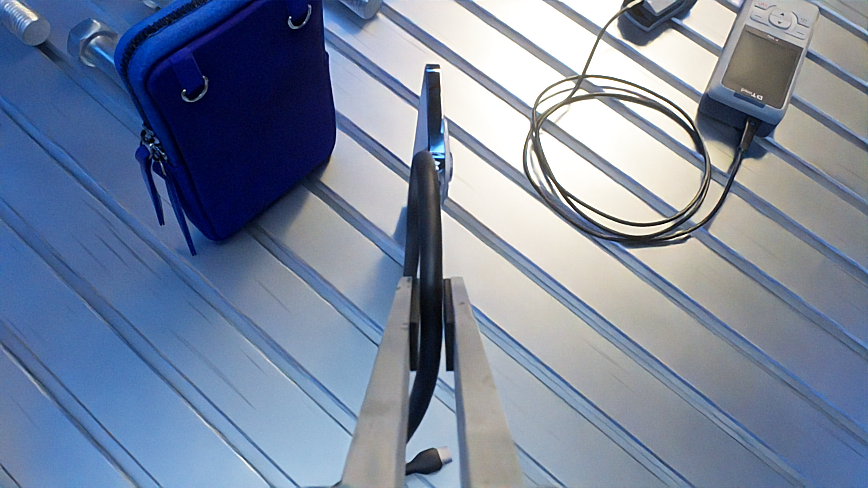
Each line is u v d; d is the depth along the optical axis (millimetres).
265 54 352
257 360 428
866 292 473
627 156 508
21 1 509
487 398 128
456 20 554
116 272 447
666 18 562
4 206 475
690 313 471
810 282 473
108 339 428
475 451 111
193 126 349
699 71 546
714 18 571
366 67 541
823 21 577
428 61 535
